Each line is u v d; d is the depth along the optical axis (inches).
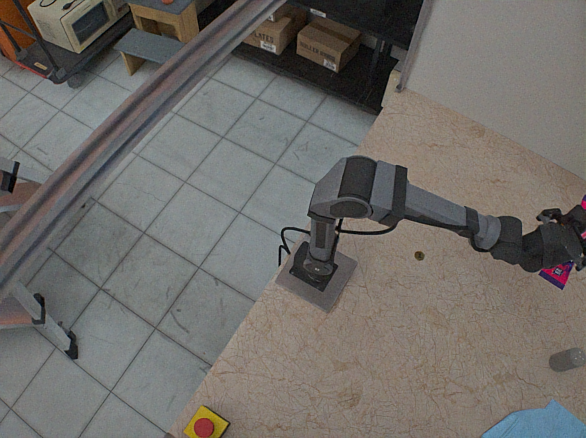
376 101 86.85
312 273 36.89
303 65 91.36
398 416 33.87
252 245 73.67
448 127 49.55
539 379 35.32
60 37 85.08
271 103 89.67
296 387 34.96
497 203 44.57
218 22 11.91
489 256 41.44
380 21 71.72
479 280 40.14
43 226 8.71
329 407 34.19
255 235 74.61
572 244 23.89
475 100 47.79
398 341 37.12
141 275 70.20
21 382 60.05
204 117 87.31
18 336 63.65
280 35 88.18
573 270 40.82
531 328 37.75
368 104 86.33
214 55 11.88
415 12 73.70
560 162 47.01
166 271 70.75
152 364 63.06
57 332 58.37
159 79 10.78
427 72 48.68
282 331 37.34
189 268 71.19
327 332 37.41
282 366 35.82
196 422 30.48
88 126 85.62
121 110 10.16
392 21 71.87
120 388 60.90
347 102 90.55
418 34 44.29
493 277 40.32
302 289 38.66
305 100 90.40
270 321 37.75
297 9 91.17
